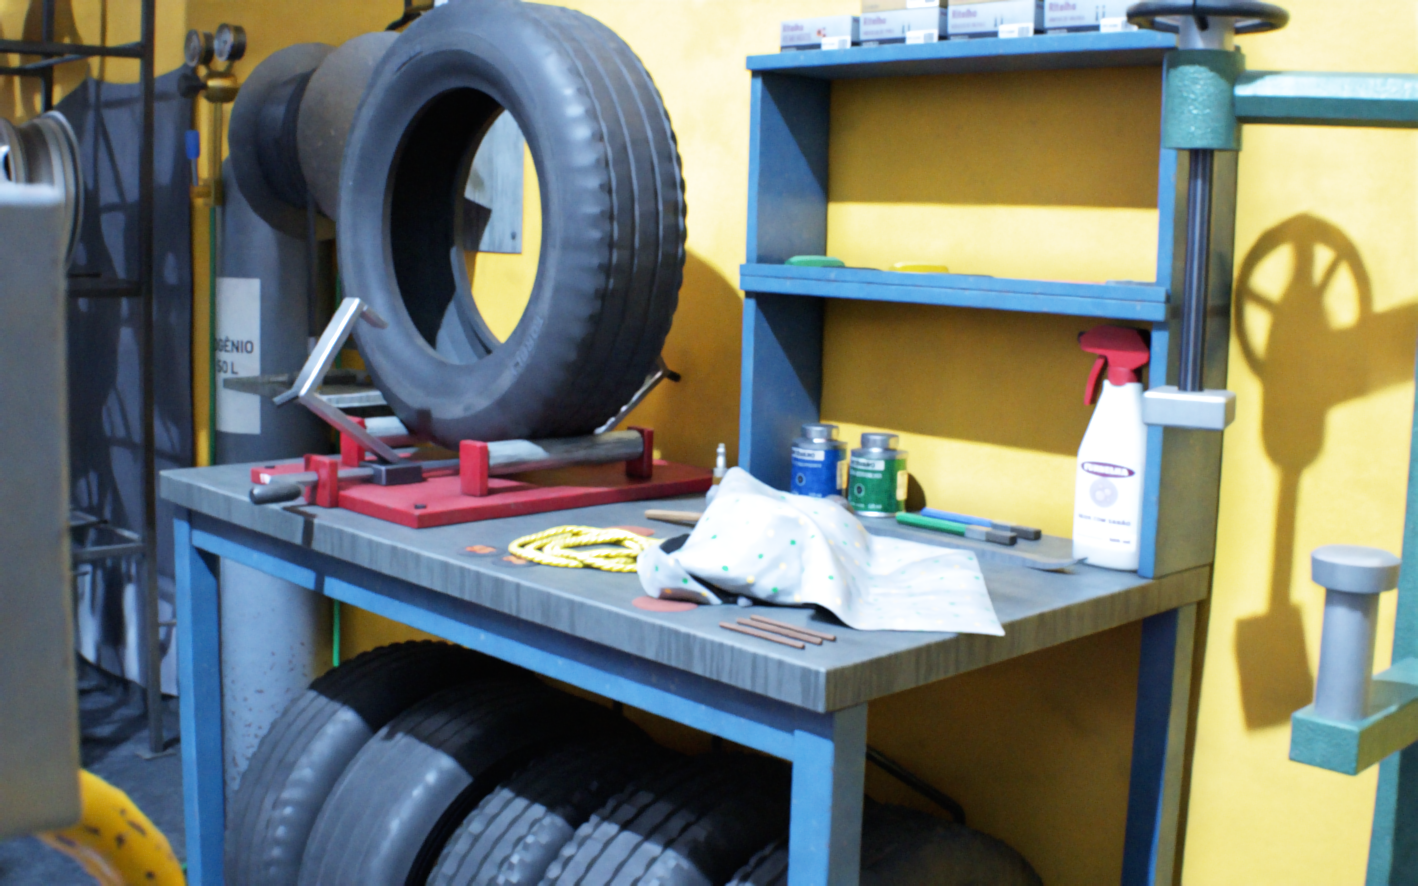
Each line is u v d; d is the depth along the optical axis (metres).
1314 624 1.665
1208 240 1.465
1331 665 1.199
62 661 0.476
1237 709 1.738
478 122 2.200
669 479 2.102
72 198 3.380
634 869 1.684
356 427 1.956
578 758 1.961
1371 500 1.610
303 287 2.865
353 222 2.187
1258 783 1.722
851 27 1.928
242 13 3.258
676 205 1.921
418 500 1.890
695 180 2.308
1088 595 1.574
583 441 2.035
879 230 2.068
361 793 2.003
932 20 1.837
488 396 1.978
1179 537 1.682
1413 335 1.565
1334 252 1.622
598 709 2.153
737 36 2.228
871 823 1.673
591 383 1.935
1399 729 1.236
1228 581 1.738
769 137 2.033
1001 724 1.976
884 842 1.623
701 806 1.738
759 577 1.481
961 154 1.965
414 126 2.124
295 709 2.197
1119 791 1.856
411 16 2.753
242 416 2.862
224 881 2.161
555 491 1.983
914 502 2.056
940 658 1.400
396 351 2.138
